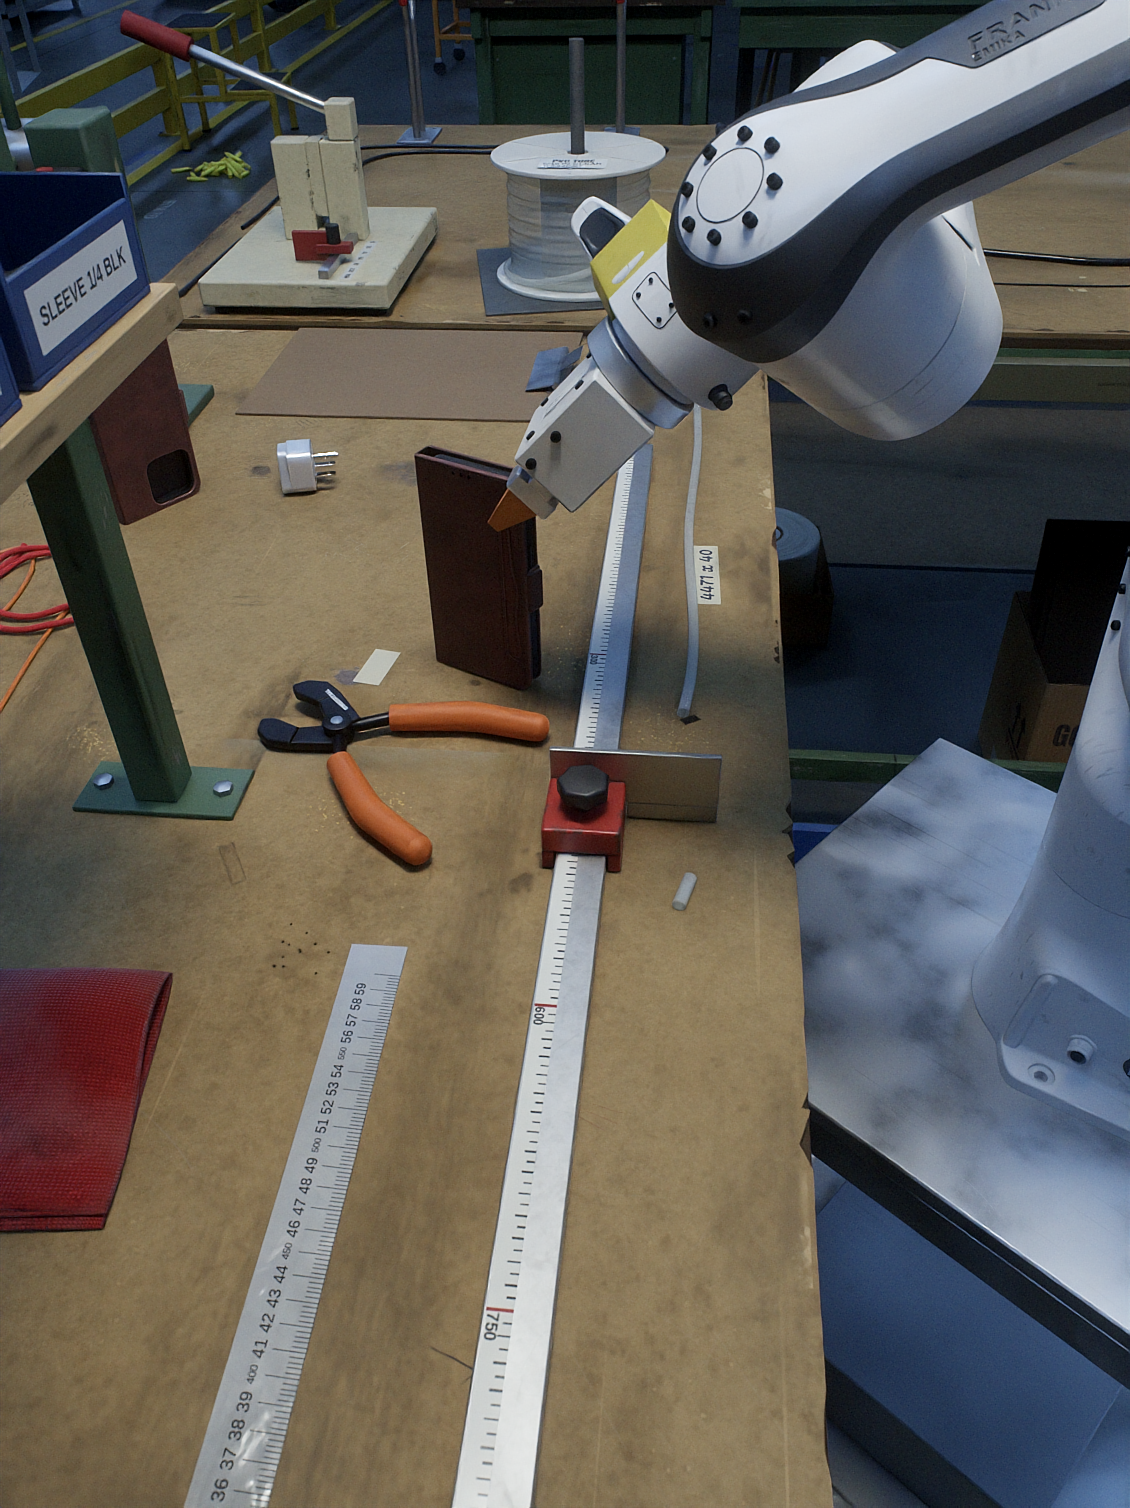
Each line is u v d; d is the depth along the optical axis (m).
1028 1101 0.762
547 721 0.747
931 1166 0.728
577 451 0.647
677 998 0.595
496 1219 0.507
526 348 1.260
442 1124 0.543
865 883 0.913
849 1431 1.093
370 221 1.503
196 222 4.687
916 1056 0.790
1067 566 1.868
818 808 1.982
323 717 0.780
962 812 0.971
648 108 3.417
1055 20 0.411
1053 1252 0.685
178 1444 0.441
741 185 0.461
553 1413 0.447
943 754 1.028
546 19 3.265
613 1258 0.492
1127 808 0.657
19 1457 0.439
